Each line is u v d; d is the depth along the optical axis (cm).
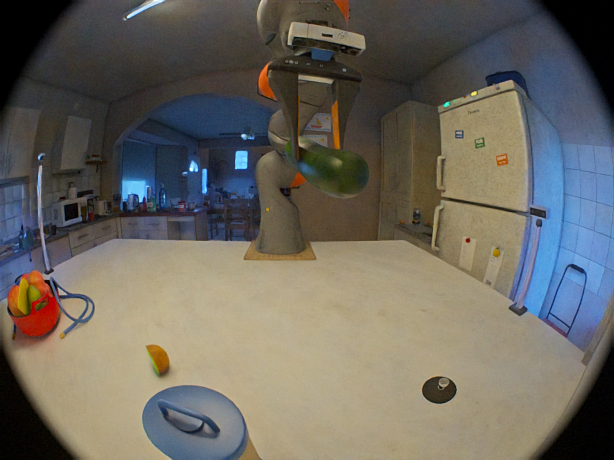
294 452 17.6
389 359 36.3
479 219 79.2
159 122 358.7
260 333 45.3
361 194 247.4
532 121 44.7
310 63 23.9
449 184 101.0
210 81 207.4
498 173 64.9
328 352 39.8
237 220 429.7
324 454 17.2
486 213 74.5
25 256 49.2
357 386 30.3
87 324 31.4
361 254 103.2
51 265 85.9
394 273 79.9
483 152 72.3
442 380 25.4
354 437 19.9
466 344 35.7
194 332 42.3
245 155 715.1
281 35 24.8
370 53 168.8
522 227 53.3
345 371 34.2
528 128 46.1
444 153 102.4
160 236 221.3
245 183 727.6
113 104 192.7
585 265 33.9
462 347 35.1
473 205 83.6
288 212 97.4
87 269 60.9
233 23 117.2
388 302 58.9
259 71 210.6
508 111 50.7
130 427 12.9
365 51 166.3
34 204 80.7
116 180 225.7
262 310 54.9
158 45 116.2
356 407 25.7
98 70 100.1
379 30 125.7
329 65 24.4
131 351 30.3
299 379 32.4
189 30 111.0
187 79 203.0
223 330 44.8
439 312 50.8
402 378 30.7
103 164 209.7
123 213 213.3
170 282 65.1
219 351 37.7
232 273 77.6
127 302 47.7
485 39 77.9
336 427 22.1
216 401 12.7
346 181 18.2
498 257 66.3
